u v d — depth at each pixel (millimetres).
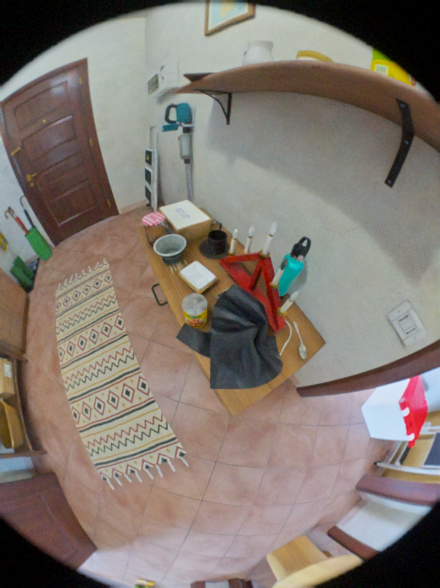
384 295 303
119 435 708
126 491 500
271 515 428
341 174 268
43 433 572
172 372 949
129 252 1460
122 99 685
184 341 534
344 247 375
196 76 185
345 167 246
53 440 571
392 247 239
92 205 1546
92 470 535
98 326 1064
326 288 498
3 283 730
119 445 673
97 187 1405
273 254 677
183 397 876
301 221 473
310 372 740
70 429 659
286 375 494
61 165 920
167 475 610
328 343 571
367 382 400
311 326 587
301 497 484
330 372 601
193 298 515
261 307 527
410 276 214
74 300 1164
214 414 831
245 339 467
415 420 313
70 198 1288
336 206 336
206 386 916
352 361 472
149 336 1059
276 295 518
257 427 789
